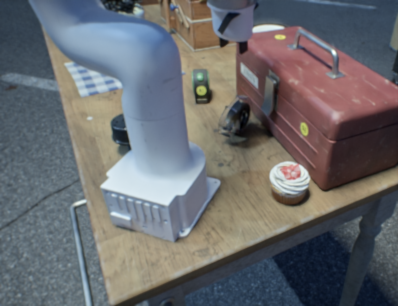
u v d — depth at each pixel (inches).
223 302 49.69
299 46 29.30
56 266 53.14
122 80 17.16
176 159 20.23
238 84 33.45
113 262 19.61
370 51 123.20
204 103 33.06
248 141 28.84
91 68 18.11
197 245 20.69
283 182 22.61
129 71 16.61
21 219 59.77
